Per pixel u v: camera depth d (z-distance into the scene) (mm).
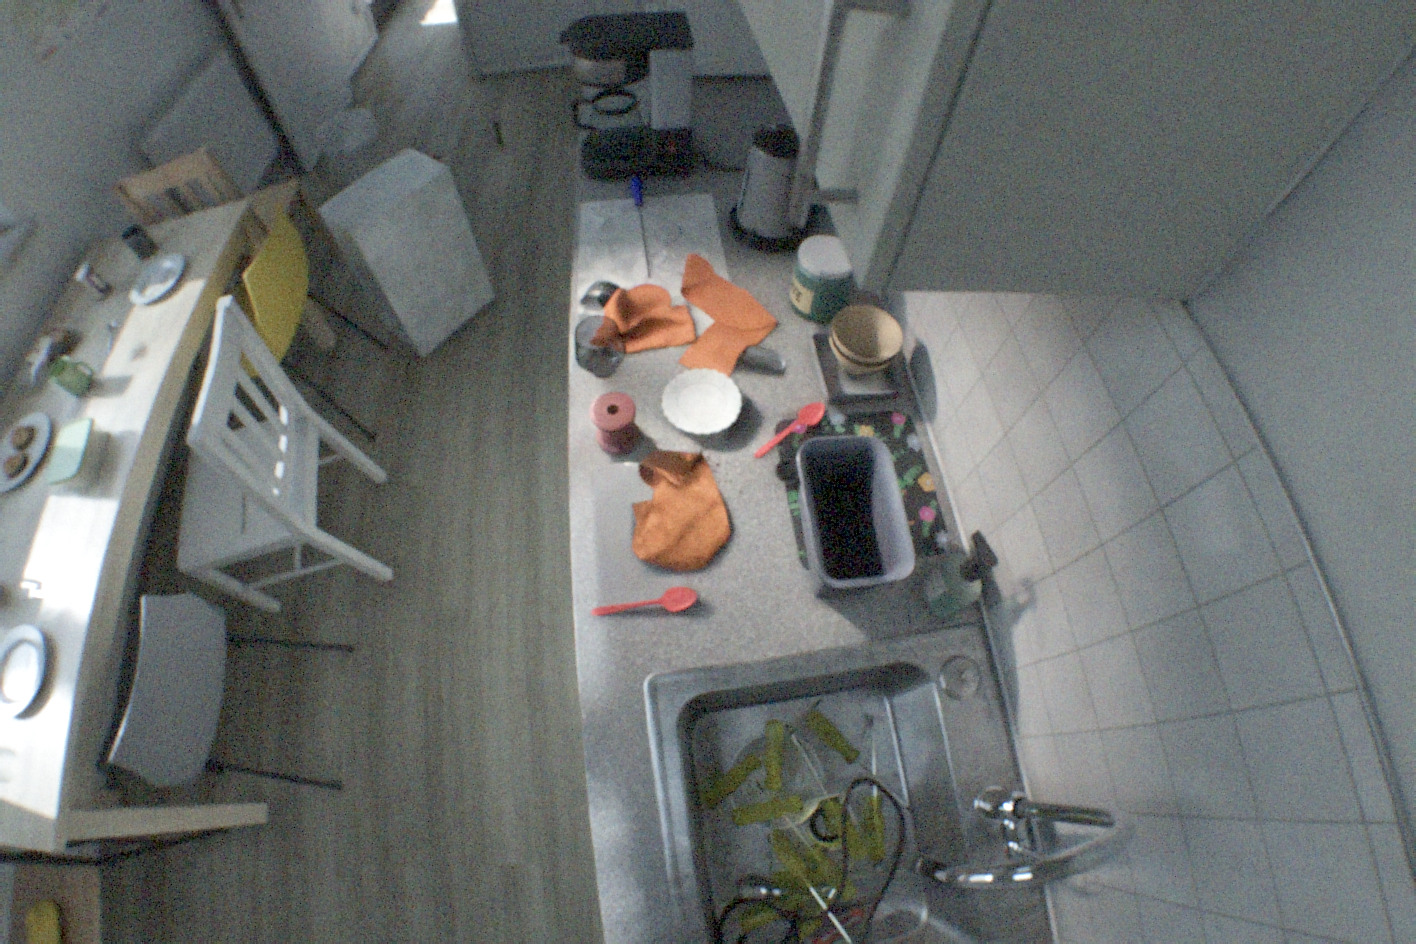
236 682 1466
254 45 1972
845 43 320
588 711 733
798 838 814
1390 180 226
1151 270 371
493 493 1841
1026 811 593
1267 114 241
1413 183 212
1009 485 740
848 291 1020
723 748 875
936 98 244
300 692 1483
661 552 819
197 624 971
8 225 1068
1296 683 323
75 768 750
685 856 653
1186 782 428
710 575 833
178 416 1852
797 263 986
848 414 973
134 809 856
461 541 1757
